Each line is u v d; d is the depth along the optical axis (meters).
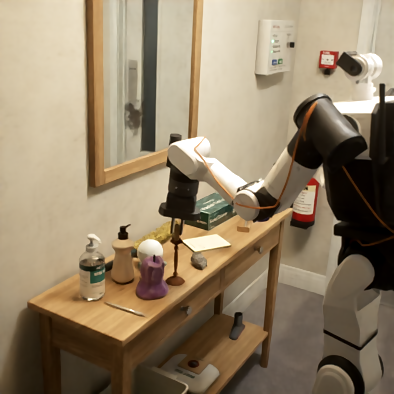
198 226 2.081
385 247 1.329
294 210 3.076
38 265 1.558
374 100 1.316
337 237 3.116
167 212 1.557
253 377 2.494
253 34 2.480
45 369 1.605
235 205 1.363
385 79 2.851
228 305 2.863
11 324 1.511
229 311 2.863
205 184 2.364
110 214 1.808
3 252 1.433
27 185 1.459
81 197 1.662
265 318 2.485
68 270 1.678
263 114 2.768
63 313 1.466
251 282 3.106
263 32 2.498
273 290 2.423
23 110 1.395
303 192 3.006
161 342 1.597
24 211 1.468
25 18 1.342
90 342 1.481
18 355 1.560
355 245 1.419
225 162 2.493
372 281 1.371
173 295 1.585
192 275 1.710
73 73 1.525
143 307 1.514
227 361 2.274
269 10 2.579
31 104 1.414
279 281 3.389
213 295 1.859
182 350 2.333
